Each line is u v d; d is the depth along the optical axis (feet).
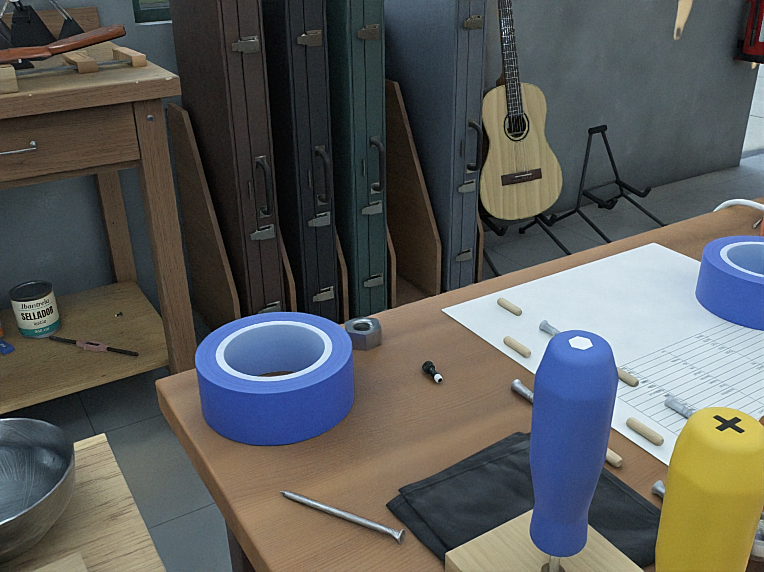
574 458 0.936
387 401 1.908
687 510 0.777
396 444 1.753
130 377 7.084
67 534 1.507
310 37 6.256
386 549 1.463
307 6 6.178
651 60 10.600
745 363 2.037
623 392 1.923
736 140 12.393
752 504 0.747
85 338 6.448
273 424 1.725
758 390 1.922
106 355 6.193
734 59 11.566
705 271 2.303
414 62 7.714
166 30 7.015
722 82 11.624
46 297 6.385
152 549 1.469
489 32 8.954
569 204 10.842
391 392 1.943
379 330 2.133
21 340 6.431
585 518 1.021
